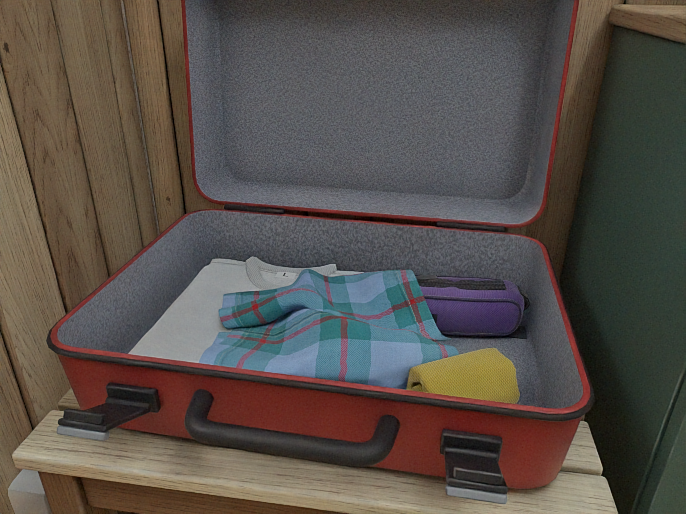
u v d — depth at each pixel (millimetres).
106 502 507
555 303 526
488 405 393
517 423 396
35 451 472
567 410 388
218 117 747
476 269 678
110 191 744
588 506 429
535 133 683
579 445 485
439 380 461
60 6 617
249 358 500
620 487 535
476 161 708
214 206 854
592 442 488
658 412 467
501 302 586
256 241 719
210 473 453
